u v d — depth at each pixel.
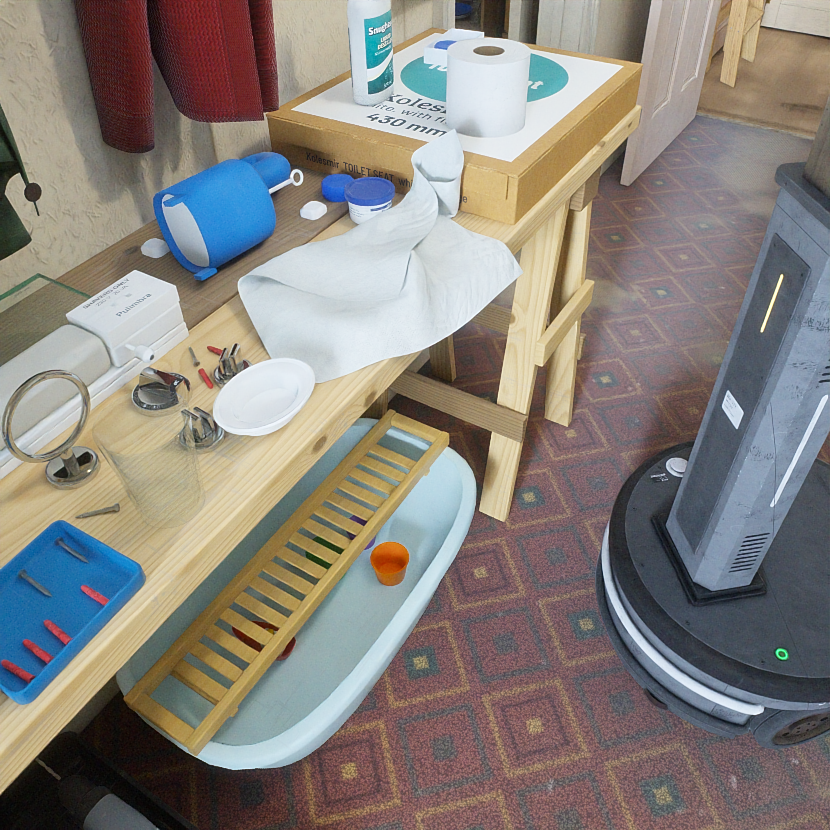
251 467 0.677
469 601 1.479
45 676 0.516
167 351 0.800
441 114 1.079
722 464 1.036
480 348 2.061
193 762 1.255
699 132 3.100
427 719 1.305
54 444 0.703
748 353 0.936
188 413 0.677
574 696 1.330
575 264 1.429
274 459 0.684
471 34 1.292
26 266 0.908
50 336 0.720
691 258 2.381
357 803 1.203
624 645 1.291
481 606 1.470
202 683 1.128
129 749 1.271
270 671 1.370
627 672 1.361
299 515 1.335
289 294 0.831
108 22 0.804
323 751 1.267
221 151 1.123
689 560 1.180
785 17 4.072
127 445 0.700
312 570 1.277
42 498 0.654
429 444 1.500
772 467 0.961
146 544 0.616
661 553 1.239
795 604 1.161
